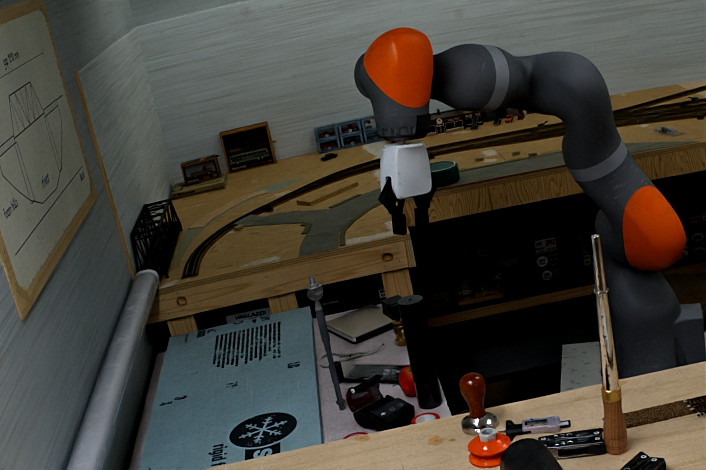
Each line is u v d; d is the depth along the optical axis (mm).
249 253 2748
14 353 1638
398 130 1915
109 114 2726
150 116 3392
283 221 2949
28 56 1994
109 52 2870
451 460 1617
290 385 2292
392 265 2678
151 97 3483
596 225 2393
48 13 2237
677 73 3690
